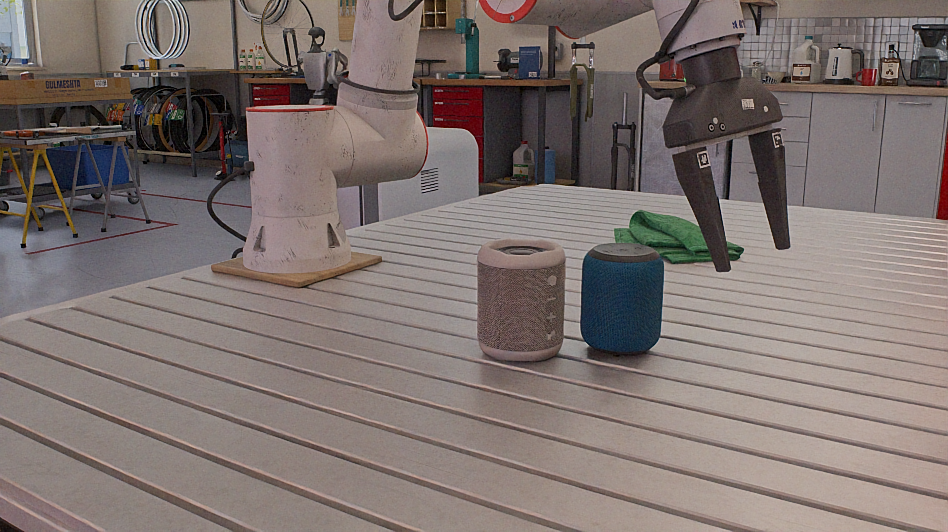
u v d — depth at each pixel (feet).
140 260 14.560
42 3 27.998
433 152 14.074
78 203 20.687
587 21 2.687
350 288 3.414
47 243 15.993
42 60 28.290
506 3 2.484
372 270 3.720
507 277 2.482
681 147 2.505
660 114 17.035
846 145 15.339
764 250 4.091
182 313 3.087
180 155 25.675
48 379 2.417
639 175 17.757
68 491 1.775
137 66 26.333
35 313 3.102
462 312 3.083
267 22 24.845
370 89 3.689
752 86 2.581
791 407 2.214
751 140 2.710
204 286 3.448
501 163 20.349
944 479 1.812
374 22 3.619
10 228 17.514
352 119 3.706
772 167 2.668
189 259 14.626
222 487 1.802
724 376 2.441
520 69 19.281
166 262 14.407
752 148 2.716
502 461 1.943
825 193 15.719
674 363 2.550
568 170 20.689
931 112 14.444
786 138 15.909
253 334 2.833
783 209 2.677
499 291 2.506
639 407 2.225
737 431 2.073
